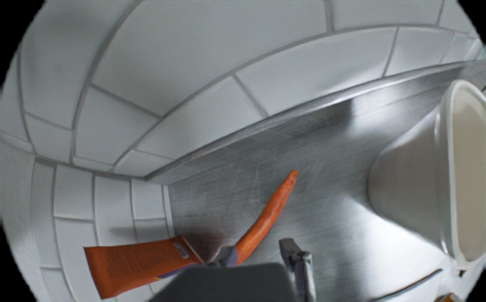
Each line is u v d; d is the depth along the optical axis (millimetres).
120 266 97
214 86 99
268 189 204
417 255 81
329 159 177
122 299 90
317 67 96
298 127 172
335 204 162
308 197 179
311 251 159
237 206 217
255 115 148
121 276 87
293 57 85
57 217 63
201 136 161
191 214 251
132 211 198
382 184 104
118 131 105
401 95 126
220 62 79
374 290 98
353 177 159
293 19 56
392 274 93
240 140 172
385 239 118
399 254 99
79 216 100
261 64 88
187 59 70
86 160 121
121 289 73
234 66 85
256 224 179
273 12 52
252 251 191
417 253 82
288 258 76
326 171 176
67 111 50
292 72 99
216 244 217
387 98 132
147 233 206
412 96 128
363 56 82
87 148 102
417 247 86
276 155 209
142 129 117
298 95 128
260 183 210
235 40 66
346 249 140
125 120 97
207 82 93
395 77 101
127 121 99
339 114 158
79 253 74
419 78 86
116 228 155
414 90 113
